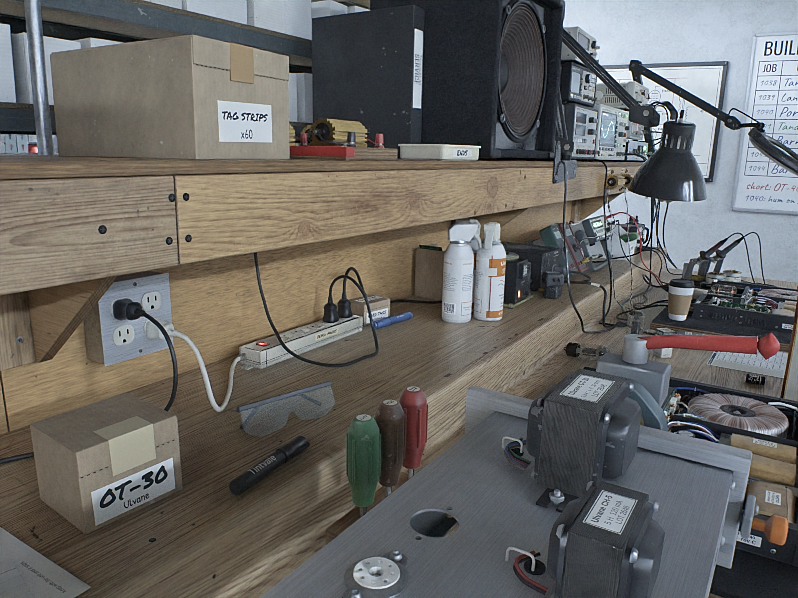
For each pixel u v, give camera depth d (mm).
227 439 792
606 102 2202
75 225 512
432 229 1667
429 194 1000
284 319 1220
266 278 1161
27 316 777
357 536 359
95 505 588
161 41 662
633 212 3612
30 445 760
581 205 2713
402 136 1256
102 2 1007
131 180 550
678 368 1354
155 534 591
